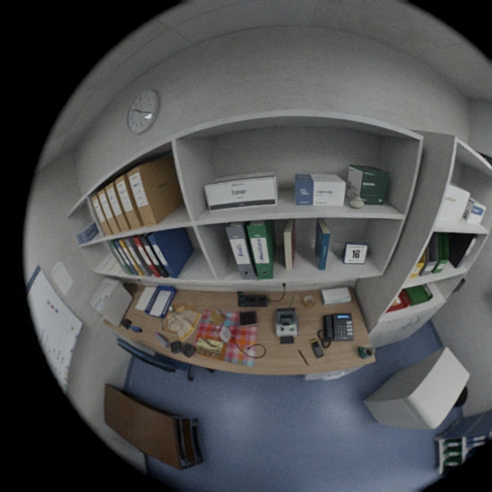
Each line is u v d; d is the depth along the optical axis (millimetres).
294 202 657
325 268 855
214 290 1281
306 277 806
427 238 507
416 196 545
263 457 512
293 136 642
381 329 1001
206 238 664
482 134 321
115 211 472
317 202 621
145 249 654
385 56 286
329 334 930
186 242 905
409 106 477
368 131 549
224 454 459
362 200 635
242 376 1257
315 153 699
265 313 1134
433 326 1435
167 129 507
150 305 1042
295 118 405
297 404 1037
